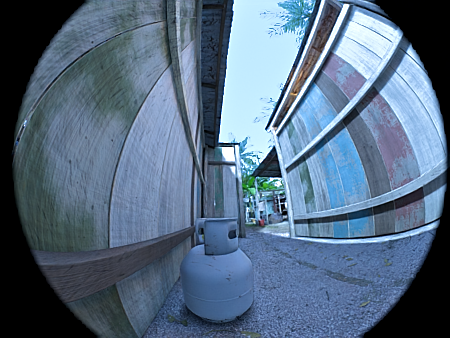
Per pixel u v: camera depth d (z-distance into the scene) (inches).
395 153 14.38
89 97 4.69
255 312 10.70
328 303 6.71
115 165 9.65
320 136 51.22
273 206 235.13
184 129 41.86
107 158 8.35
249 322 8.20
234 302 10.06
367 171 26.78
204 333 5.56
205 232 16.10
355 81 25.00
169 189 27.23
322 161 52.33
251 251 52.64
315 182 57.20
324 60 36.49
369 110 22.88
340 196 39.56
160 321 6.02
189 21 21.38
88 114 5.12
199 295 10.25
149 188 17.49
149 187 17.52
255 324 7.52
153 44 11.21
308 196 62.04
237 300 10.37
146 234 14.35
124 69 7.90
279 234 87.40
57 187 2.39
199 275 11.86
